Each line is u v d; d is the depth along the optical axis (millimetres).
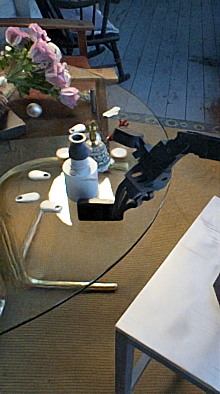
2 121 982
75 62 1909
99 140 1020
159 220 1806
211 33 4037
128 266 1571
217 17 4522
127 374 889
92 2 2173
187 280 833
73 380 1203
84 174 815
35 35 996
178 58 3348
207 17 4444
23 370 1196
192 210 1903
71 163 808
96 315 1382
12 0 2659
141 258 1616
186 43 3665
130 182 598
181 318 761
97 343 1306
